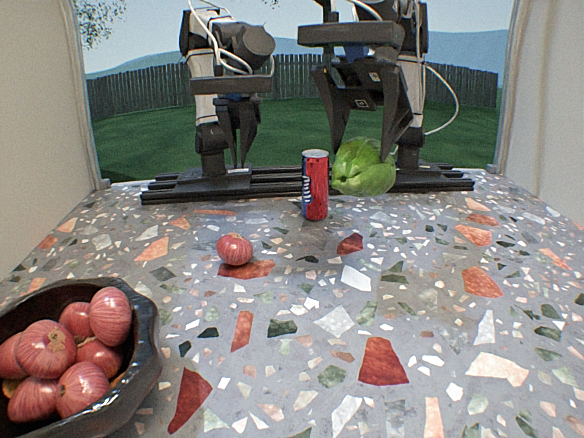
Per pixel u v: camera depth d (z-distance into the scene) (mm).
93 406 219
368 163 405
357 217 730
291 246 630
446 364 366
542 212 738
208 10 685
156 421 302
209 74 756
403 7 406
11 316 316
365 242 637
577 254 553
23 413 242
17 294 477
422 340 408
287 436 296
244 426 307
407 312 459
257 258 596
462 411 300
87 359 289
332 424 308
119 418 230
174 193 790
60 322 319
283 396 344
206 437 291
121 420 233
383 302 482
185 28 684
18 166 568
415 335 417
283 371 377
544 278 494
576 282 474
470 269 541
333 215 741
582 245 583
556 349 354
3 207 524
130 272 556
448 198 817
